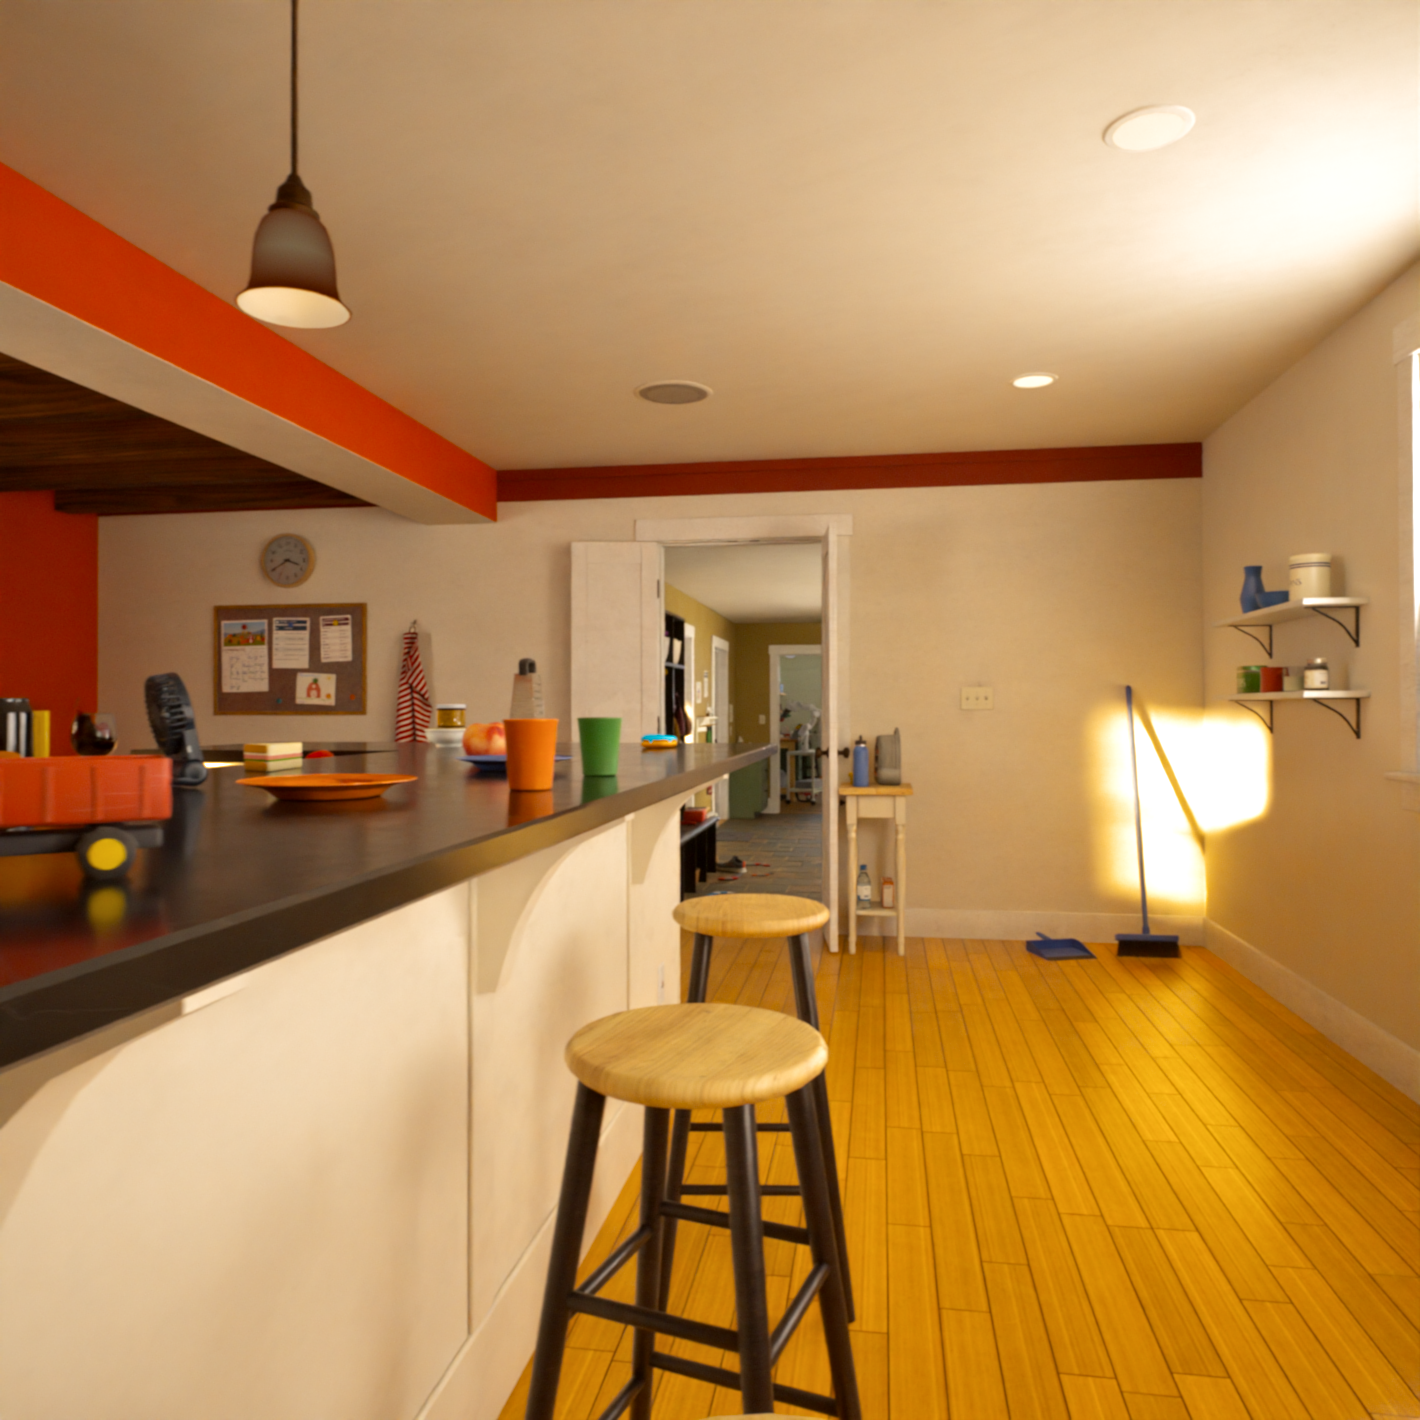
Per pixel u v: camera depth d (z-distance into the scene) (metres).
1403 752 3.091
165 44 2.033
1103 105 2.245
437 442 4.887
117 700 5.995
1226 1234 2.269
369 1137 1.289
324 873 0.651
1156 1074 3.266
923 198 2.651
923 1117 2.925
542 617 5.597
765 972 4.547
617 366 3.940
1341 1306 1.995
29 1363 0.775
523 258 2.998
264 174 2.526
